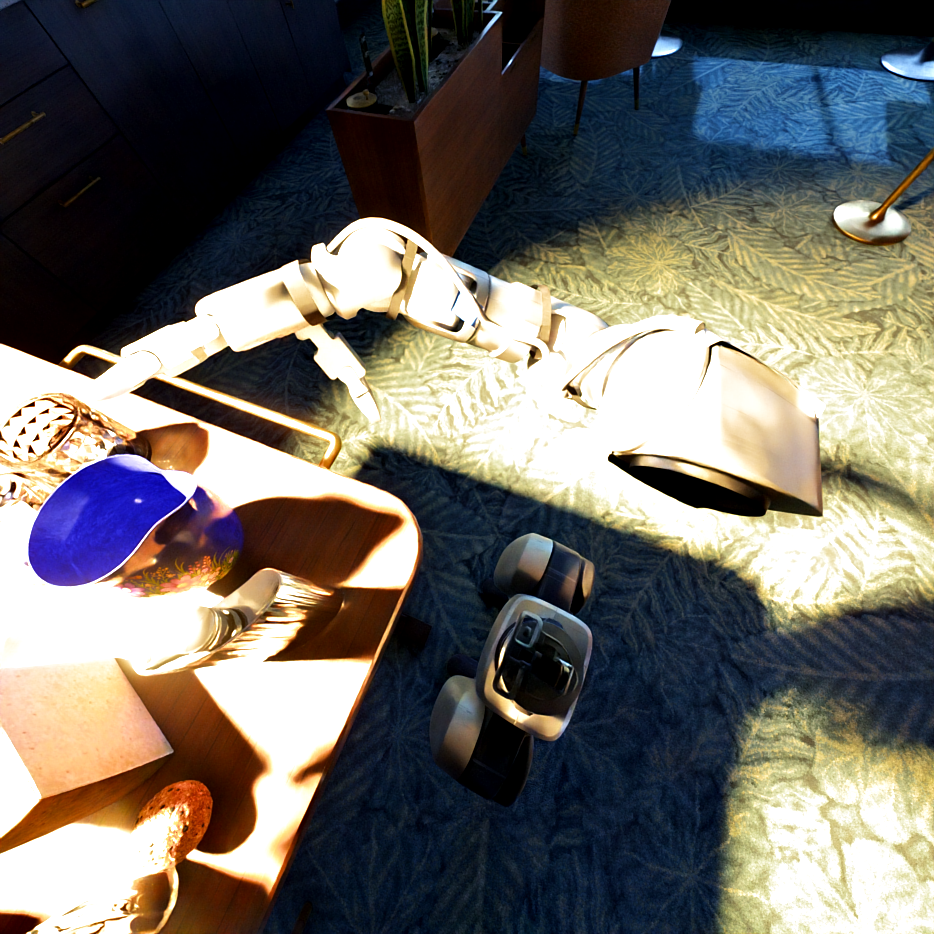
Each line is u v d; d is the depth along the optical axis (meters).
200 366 1.665
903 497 1.218
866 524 1.192
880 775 0.940
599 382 0.242
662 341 0.179
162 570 0.276
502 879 0.909
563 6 1.803
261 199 2.168
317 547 0.367
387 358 1.610
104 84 1.497
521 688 0.370
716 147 2.072
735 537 1.203
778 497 0.149
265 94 2.098
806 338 1.503
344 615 0.339
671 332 0.178
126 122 1.594
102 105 1.511
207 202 1.993
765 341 1.511
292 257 1.933
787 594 1.124
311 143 2.386
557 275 1.746
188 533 0.285
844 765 0.953
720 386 0.150
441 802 0.978
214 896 0.266
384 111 1.230
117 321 1.824
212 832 0.281
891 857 0.879
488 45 1.325
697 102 2.273
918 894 0.851
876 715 0.990
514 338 0.308
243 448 0.420
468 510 1.302
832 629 1.078
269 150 2.303
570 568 0.524
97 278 1.668
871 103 2.143
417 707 1.069
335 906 0.910
